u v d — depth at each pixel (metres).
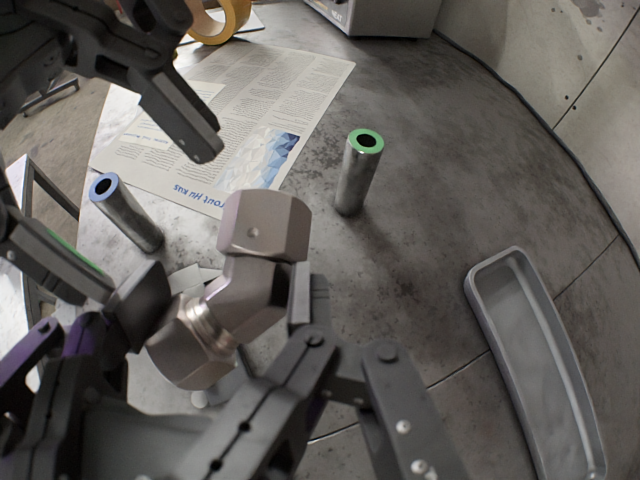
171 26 0.070
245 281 0.101
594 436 0.119
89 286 0.064
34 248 0.051
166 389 0.144
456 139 0.273
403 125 0.274
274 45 0.349
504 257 0.200
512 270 0.200
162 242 0.191
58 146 1.421
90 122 1.540
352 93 0.295
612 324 0.180
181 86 0.082
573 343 0.171
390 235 0.208
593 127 0.261
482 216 0.225
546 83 0.309
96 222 0.194
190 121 0.083
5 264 0.284
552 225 0.230
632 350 0.165
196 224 0.200
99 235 0.189
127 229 0.153
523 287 0.193
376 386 0.055
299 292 0.088
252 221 0.102
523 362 0.164
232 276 0.101
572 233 0.229
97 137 0.243
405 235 0.209
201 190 0.215
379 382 0.056
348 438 0.140
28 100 1.768
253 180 0.223
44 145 1.427
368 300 0.183
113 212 0.136
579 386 0.142
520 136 0.298
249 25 0.382
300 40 0.362
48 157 1.369
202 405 0.137
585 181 0.278
